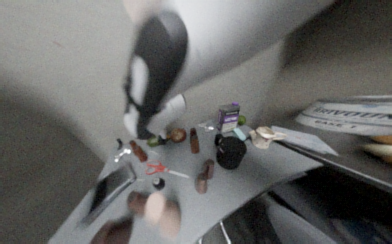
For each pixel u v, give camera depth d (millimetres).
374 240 448
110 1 257
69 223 231
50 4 243
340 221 502
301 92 638
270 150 316
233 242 568
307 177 665
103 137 453
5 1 237
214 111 625
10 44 257
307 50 599
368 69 519
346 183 656
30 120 311
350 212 568
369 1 515
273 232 436
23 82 285
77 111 354
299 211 540
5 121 287
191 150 398
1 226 274
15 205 282
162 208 101
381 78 511
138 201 183
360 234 465
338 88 560
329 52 560
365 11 517
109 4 258
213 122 598
